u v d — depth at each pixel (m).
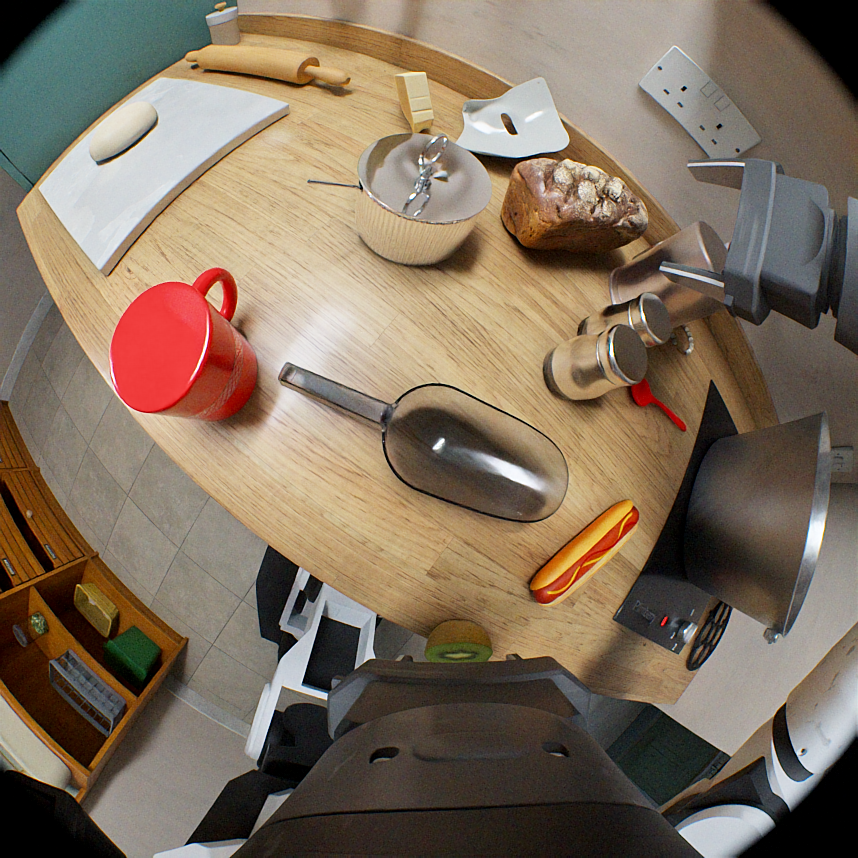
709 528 0.270
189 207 0.226
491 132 0.293
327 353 0.247
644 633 0.297
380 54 0.276
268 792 0.119
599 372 0.215
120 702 0.417
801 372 0.250
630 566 0.298
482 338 0.275
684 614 0.320
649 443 0.312
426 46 0.240
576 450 0.288
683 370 0.339
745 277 0.096
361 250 0.259
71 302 0.189
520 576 0.267
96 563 0.803
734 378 0.384
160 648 0.798
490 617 0.259
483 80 0.267
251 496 0.227
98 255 0.184
